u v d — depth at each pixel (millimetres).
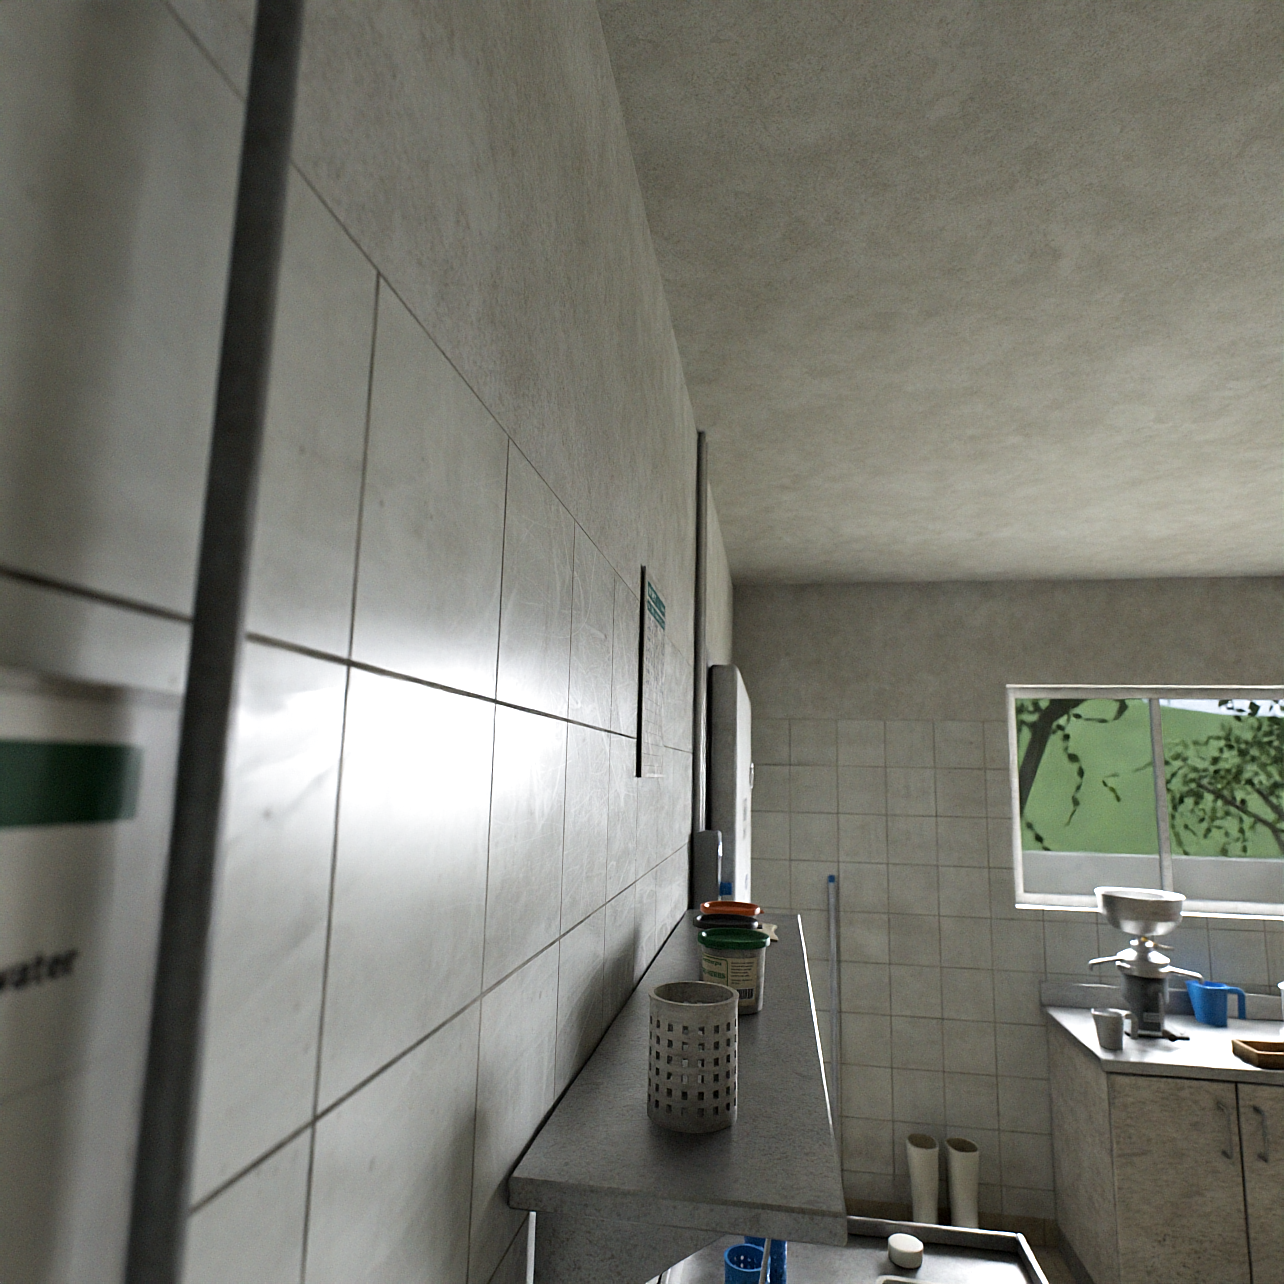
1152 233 1246
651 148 1098
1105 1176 2583
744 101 1018
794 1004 1035
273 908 319
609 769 955
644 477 1211
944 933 3264
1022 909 3231
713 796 1984
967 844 3300
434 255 469
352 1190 377
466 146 518
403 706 430
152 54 258
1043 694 3394
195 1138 232
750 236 1273
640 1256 631
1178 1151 2495
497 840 573
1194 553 2962
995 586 3432
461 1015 508
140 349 252
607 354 948
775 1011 1003
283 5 278
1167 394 1759
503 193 588
